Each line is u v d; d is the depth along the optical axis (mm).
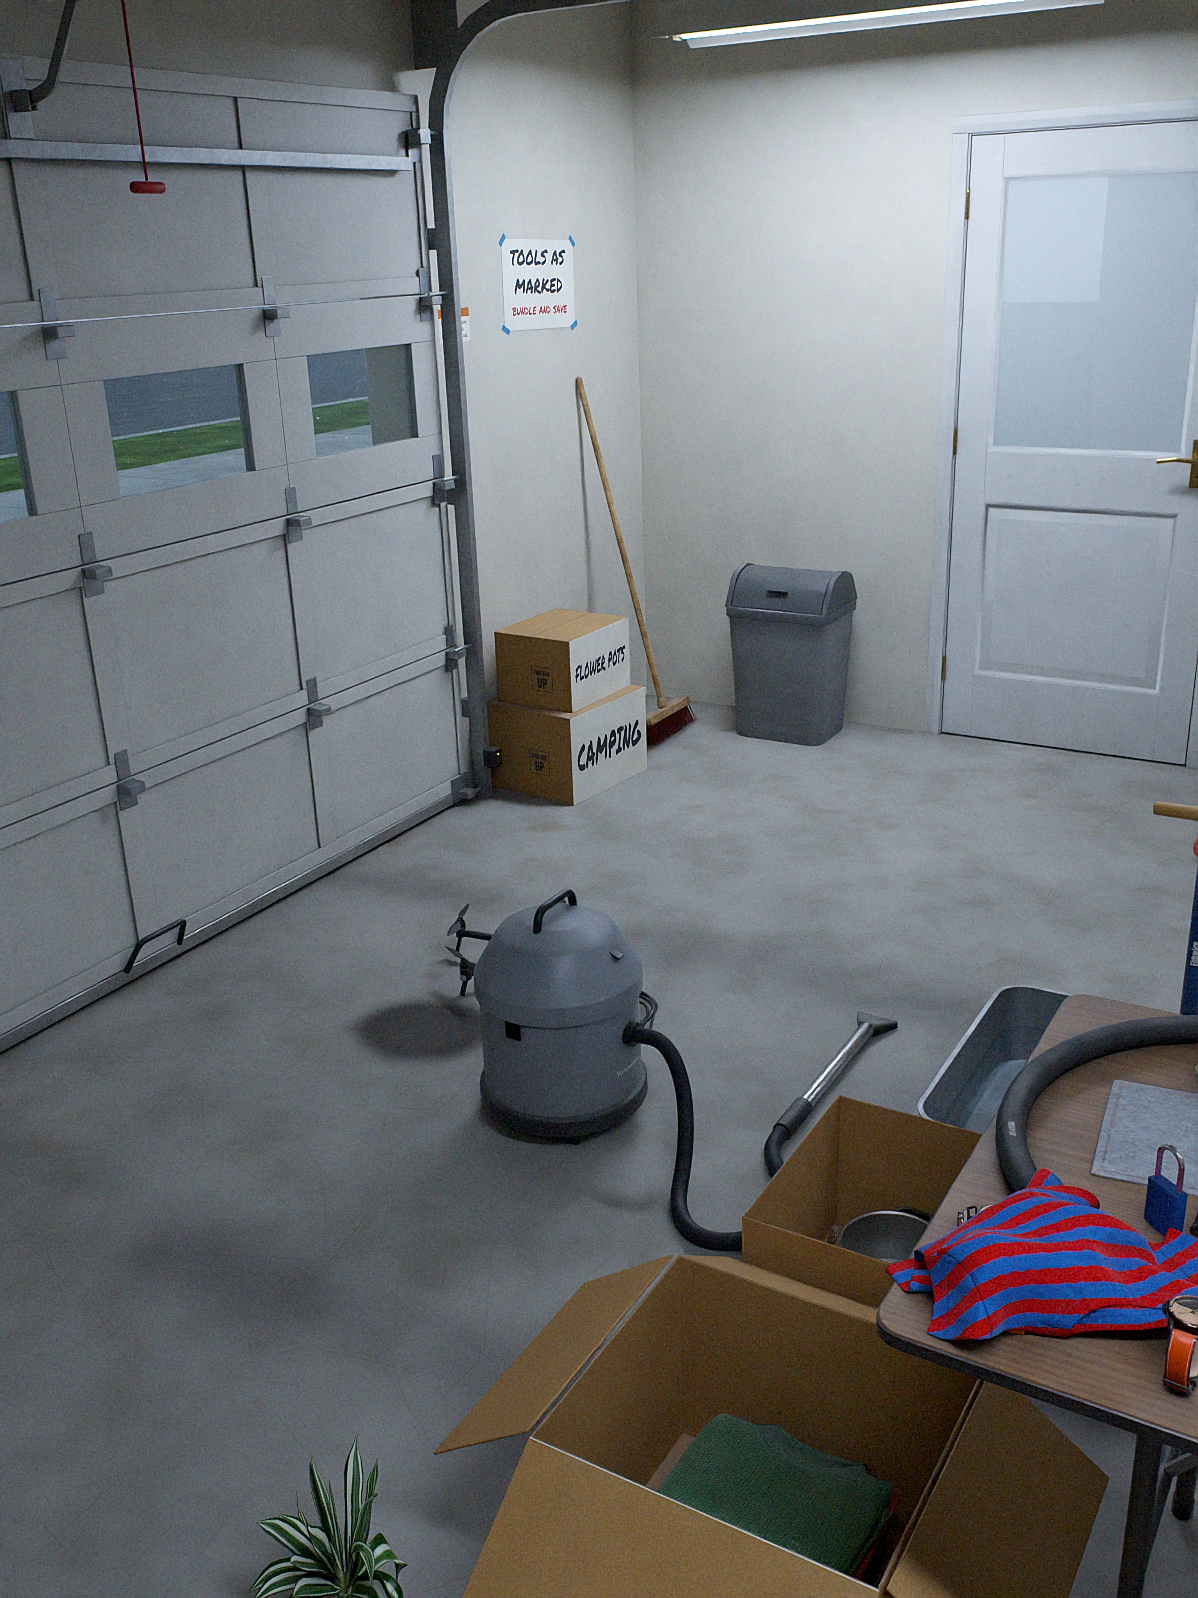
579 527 5310
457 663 4713
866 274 4949
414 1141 3025
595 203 5071
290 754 4107
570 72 4823
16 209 3103
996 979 3589
